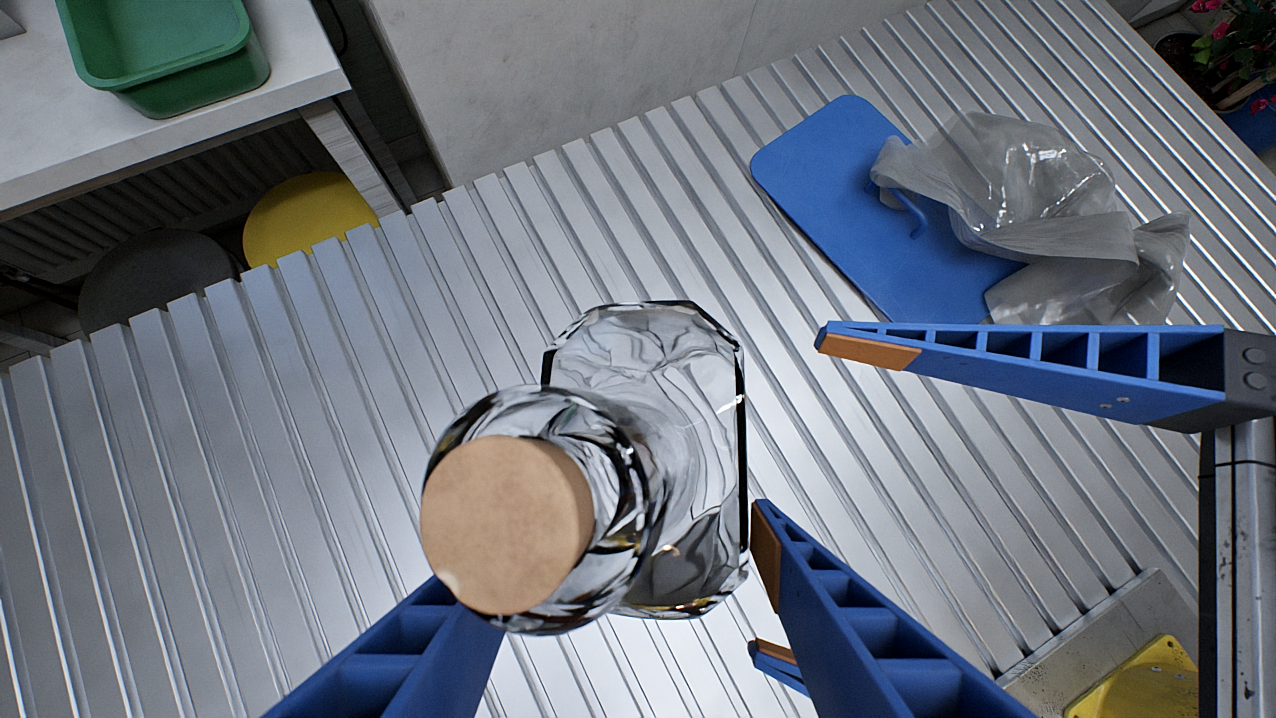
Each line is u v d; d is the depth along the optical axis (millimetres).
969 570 451
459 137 647
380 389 454
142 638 389
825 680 83
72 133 439
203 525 414
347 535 418
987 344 144
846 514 447
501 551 57
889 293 500
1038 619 432
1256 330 524
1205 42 1237
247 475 427
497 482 57
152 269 826
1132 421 142
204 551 409
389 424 446
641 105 755
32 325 1189
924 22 617
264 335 461
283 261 482
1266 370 118
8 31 458
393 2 468
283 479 428
